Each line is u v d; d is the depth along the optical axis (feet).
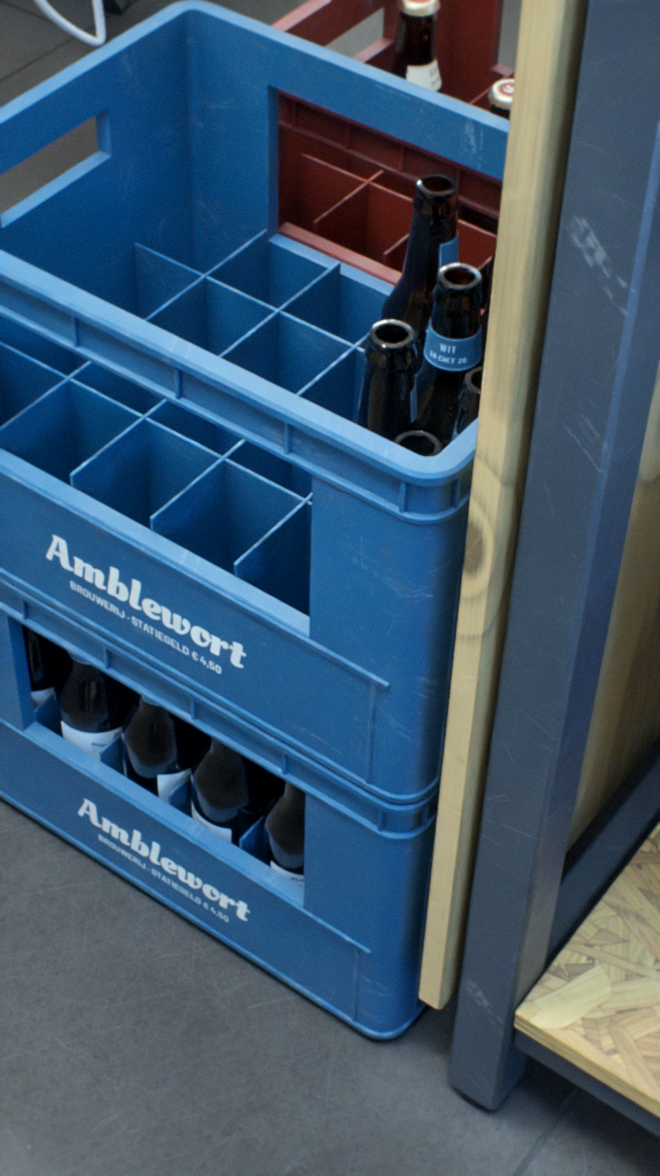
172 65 4.021
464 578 3.006
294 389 4.157
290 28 4.326
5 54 7.202
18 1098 4.093
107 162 3.984
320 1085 4.133
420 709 3.375
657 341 2.626
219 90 4.080
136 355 3.230
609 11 2.236
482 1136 4.057
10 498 3.758
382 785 3.549
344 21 4.506
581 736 3.242
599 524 2.784
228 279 4.198
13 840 4.582
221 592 3.489
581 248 2.477
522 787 3.274
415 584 3.137
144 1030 4.220
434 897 3.638
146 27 3.916
